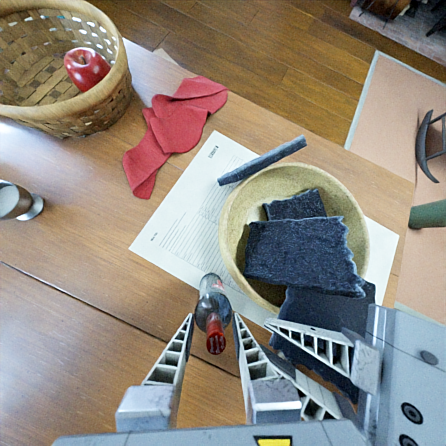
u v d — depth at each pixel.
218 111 0.321
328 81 1.433
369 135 1.340
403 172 1.295
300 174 0.254
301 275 0.166
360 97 1.430
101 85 0.221
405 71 1.580
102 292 0.229
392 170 1.286
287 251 0.189
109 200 0.259
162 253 0.250
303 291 0.174
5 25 0.254
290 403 0.071
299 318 0.162
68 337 0.213
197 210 0.271
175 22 1.376
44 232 0.238
